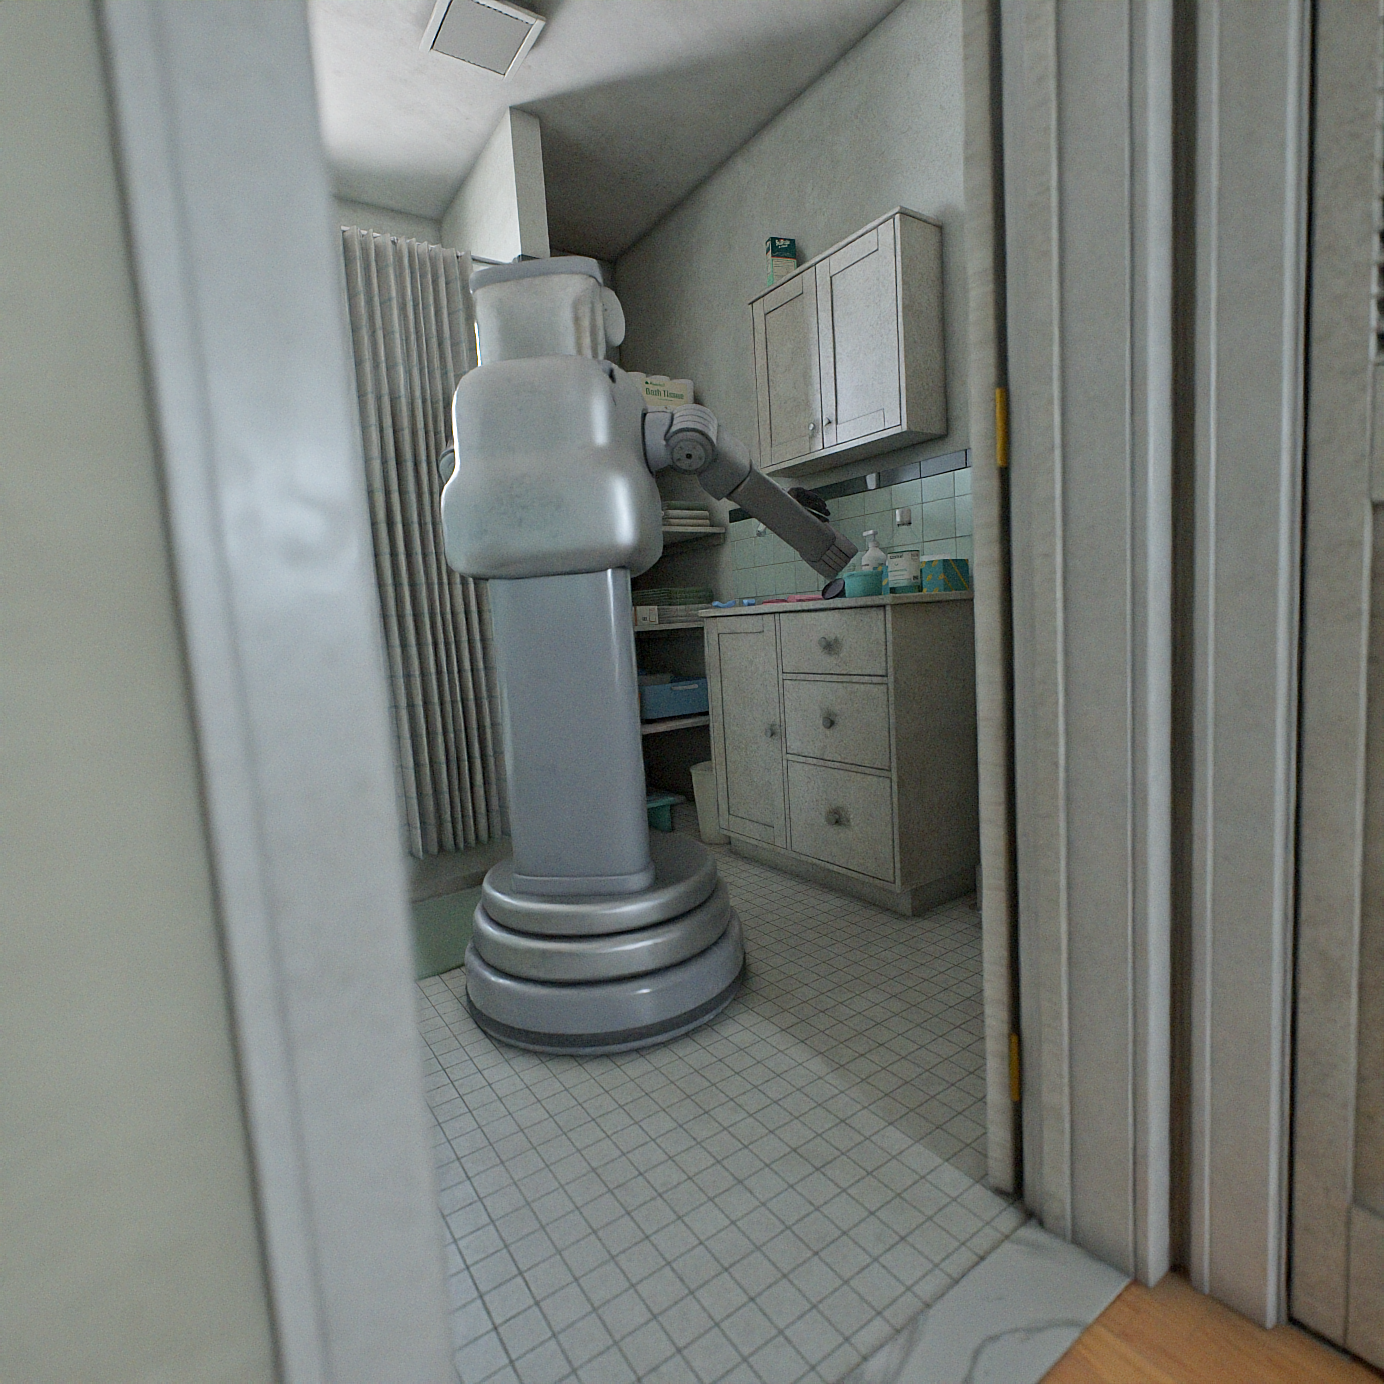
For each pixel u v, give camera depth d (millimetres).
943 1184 1051
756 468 1648
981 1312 853
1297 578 738
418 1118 383
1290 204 696
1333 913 744
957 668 1999
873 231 1991
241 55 318
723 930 1598
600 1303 900
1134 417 782
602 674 1439
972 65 875
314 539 343
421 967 1832
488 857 2446
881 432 2044
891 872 1933
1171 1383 768
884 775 1918
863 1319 859
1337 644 718
